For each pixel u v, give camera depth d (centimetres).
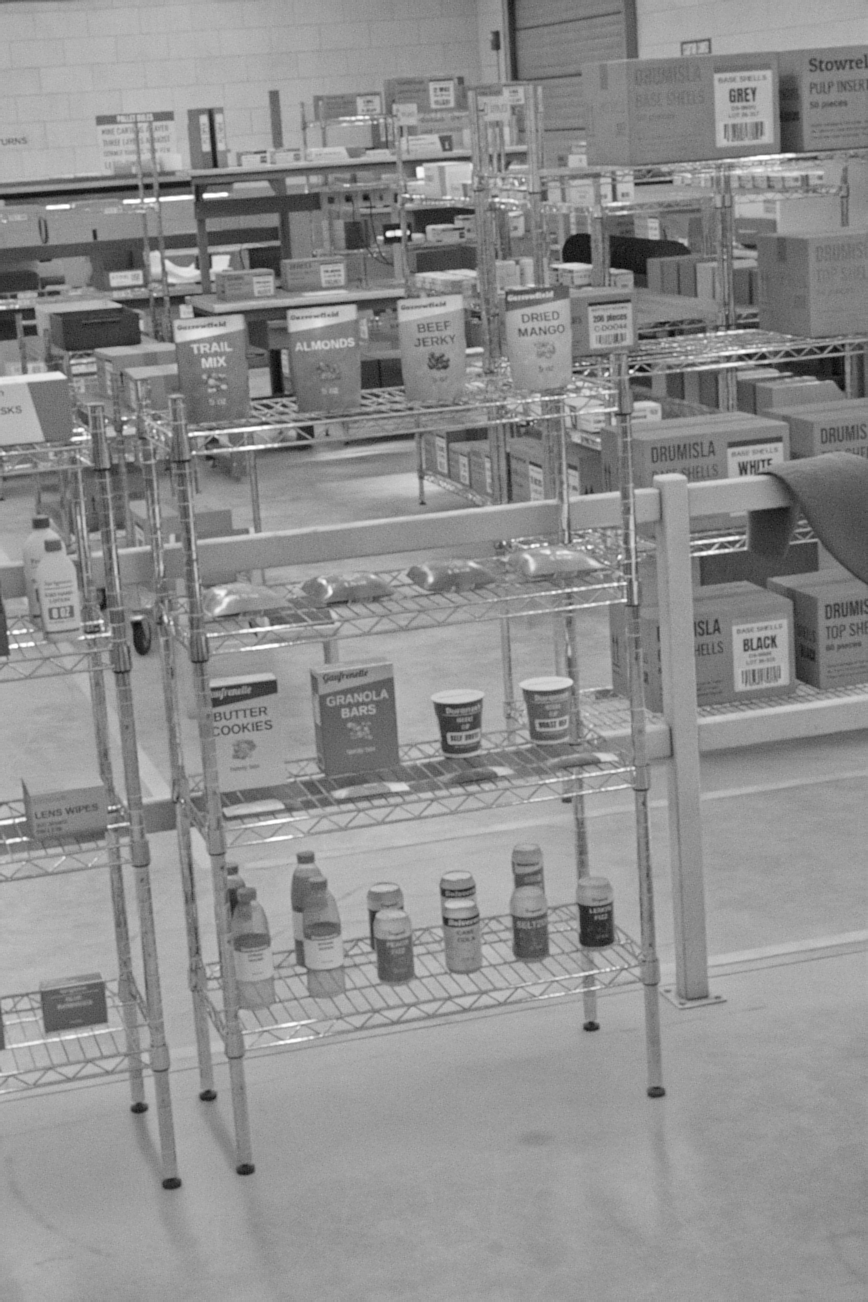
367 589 378.6
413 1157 388.0
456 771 424.0
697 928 443.1
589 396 396.3
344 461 1182.7
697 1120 394.7
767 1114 395.2
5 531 1040.2
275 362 1298.8
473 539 416.2
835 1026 430.1
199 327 369.8
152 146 1116.2
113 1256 361.2
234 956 388.7
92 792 373.5
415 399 380.8
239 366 371.5
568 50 1671.7
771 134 573.1
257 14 1819.4
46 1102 420.5
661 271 897.2
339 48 1842.5
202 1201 377.5
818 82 573.3
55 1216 376.0
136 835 369.2
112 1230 369.8
